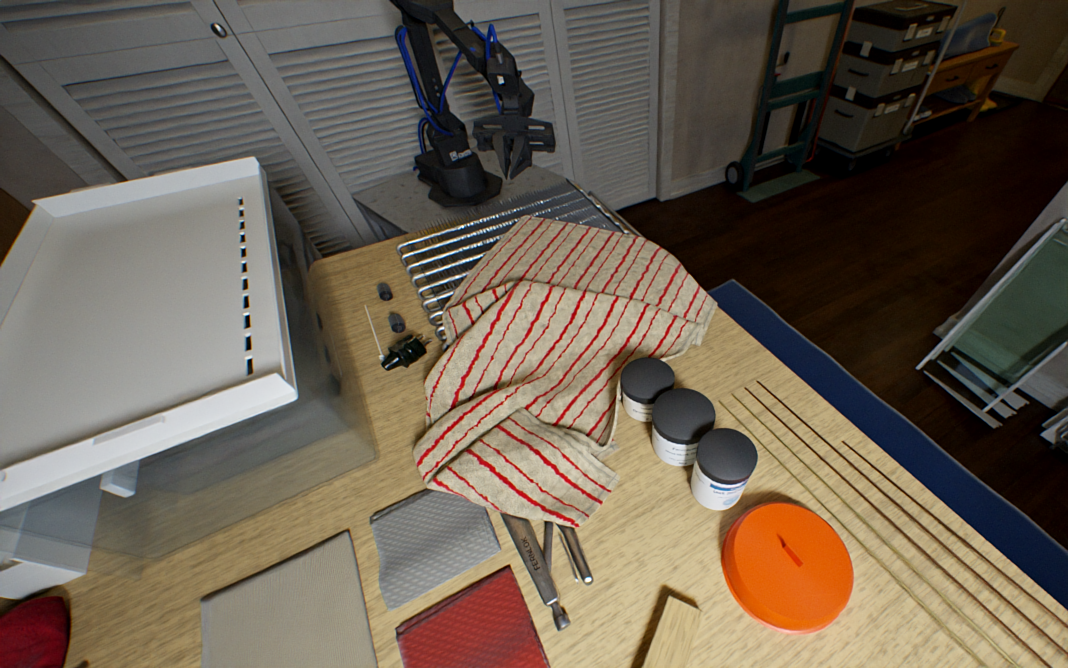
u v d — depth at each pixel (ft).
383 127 5.248
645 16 5.989
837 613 1.257
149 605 1.391
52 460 1.022
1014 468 4.500
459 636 1.300
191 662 1.287
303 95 4.696
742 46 6.926
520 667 1.218
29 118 3.737
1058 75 10.560
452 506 1.566
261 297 1.507
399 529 1.515
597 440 1.707
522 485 1.515
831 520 1.522
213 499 1.623
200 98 4.288
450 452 1.615
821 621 1.242
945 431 4.806
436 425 1.652
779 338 5.785
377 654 1.290
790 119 8.579
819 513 1.539
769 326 5.937
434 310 2.196
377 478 1.665
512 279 2.186
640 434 1.768
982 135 9.813
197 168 2.003
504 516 1.501
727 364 2.004
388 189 3.881
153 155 4.404
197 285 1.554
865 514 1.533
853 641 1.286
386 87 4.992
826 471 1.644
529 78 5.742
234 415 1.178
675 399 1.583
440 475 1.504
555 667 1.260
